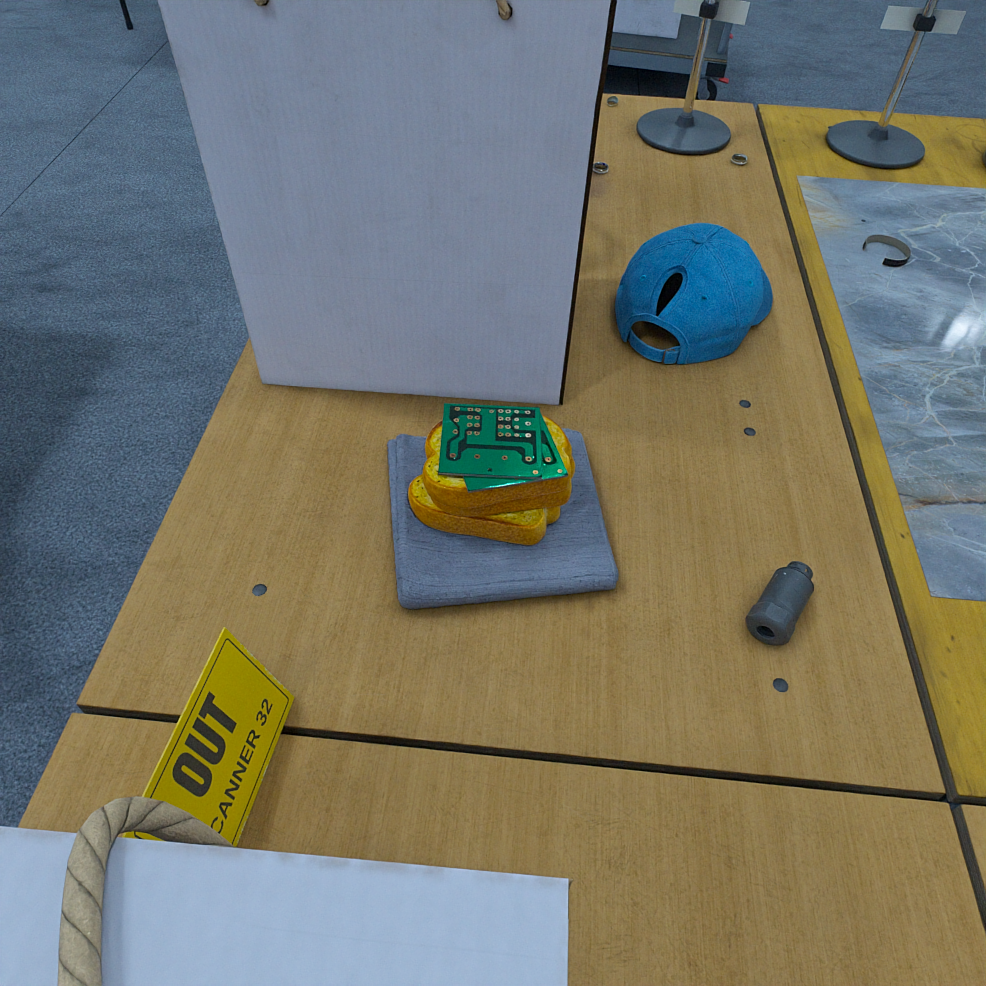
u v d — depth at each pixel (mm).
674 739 614
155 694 628
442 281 746
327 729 613
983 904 549
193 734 522
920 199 1169
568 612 687
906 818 579
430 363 827
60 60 3145
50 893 155
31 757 1312
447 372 835
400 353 819
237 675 567
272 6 574
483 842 560
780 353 927
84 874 150
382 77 607
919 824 576
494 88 607
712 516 762
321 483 777
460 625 676
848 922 533
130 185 2526
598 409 856
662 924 529
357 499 765
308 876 158
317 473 785
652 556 729
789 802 584
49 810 567
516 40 579
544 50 583
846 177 1209
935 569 726
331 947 150
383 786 584
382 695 632
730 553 733
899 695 643
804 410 864
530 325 778
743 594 704
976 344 946
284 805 574
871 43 3480
